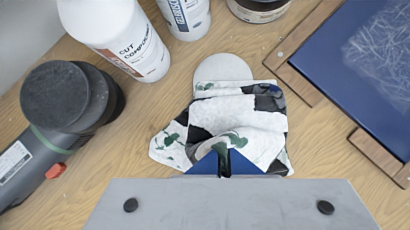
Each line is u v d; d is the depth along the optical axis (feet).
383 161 0.904
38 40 0.994
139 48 0.700
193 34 0.959
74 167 1.007
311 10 1.006
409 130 0.899
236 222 0.270
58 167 0.871
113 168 0.995
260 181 0.326
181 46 1.029
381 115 0.912
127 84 1.029
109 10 0.536
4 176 0.803
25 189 0.852
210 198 0.304
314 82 0.942
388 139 0.901
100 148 1.008
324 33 0.959
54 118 0.707
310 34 0.975
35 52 1.027
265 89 0.899
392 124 0.906
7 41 0.896
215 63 0.936
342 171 0.932
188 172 0.439
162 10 0.811
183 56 1.024
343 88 0.932
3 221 1.004
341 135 0.946
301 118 0.963
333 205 0.284
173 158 0.917
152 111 1.009
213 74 0.932
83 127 0.770
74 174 1.004
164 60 0.929
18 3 0.826
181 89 1.010
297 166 0.945
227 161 0.518
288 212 0.279
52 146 0.821
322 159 0.941
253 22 0.994
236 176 0.403
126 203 0.297
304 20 0.980
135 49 0.687
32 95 0.717
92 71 0.794
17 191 0.833
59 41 1.071
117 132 1.010
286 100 0.975
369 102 0.920
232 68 0.929
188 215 0.282
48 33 1.006
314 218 0.269
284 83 0.971
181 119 0.961
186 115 0.968
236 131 0.619
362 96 0.924
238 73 0.925
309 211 0.278
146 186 0.329
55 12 0.959
